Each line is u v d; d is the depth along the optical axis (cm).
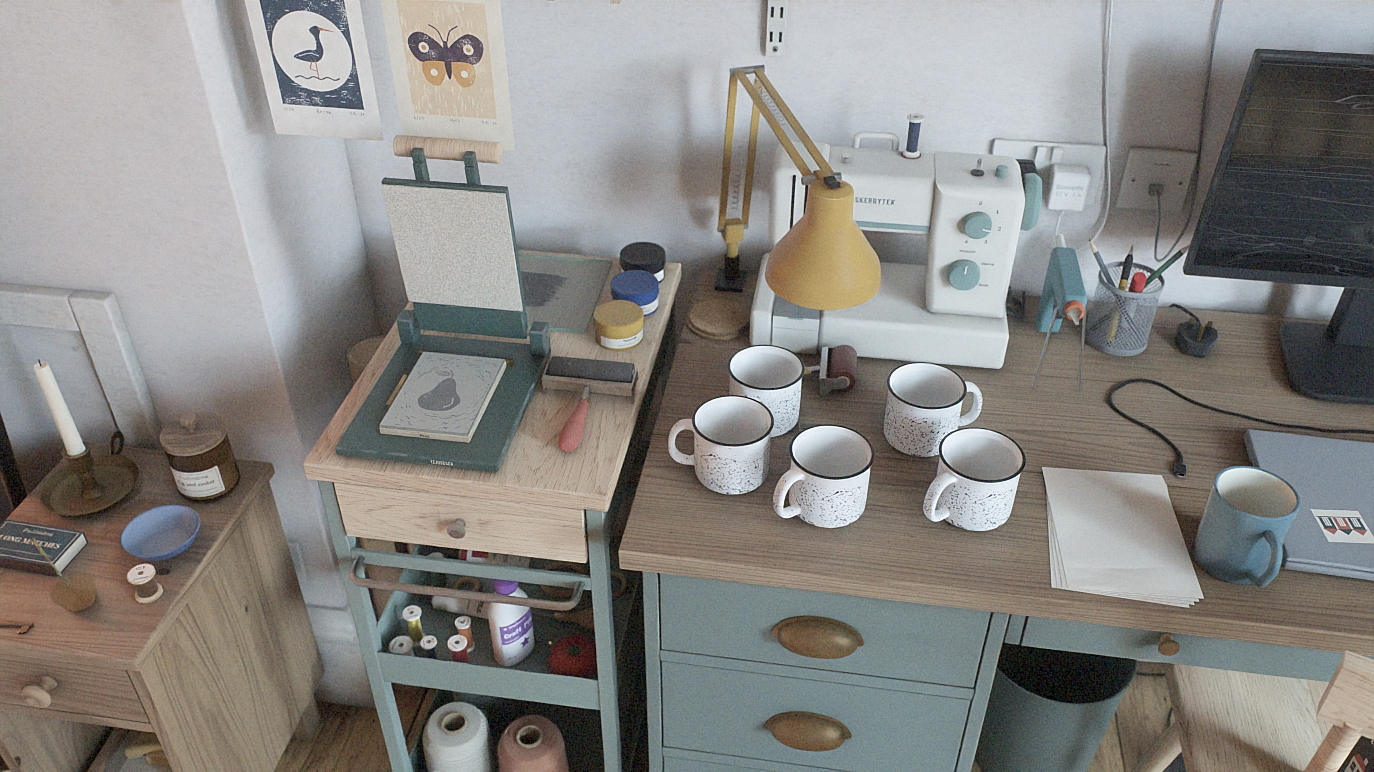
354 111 133.5
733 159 160.5
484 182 169.0
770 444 136.1
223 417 162.7
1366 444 133.1
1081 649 124.7
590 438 131.5
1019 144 151.8
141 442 164.9
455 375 136.5
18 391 164.6
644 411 150.5
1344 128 129.6
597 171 165.0
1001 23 143.7
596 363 137.0
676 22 150.1
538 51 155.5
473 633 158.1
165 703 142.4
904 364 135.7
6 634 135.8
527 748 163.3
